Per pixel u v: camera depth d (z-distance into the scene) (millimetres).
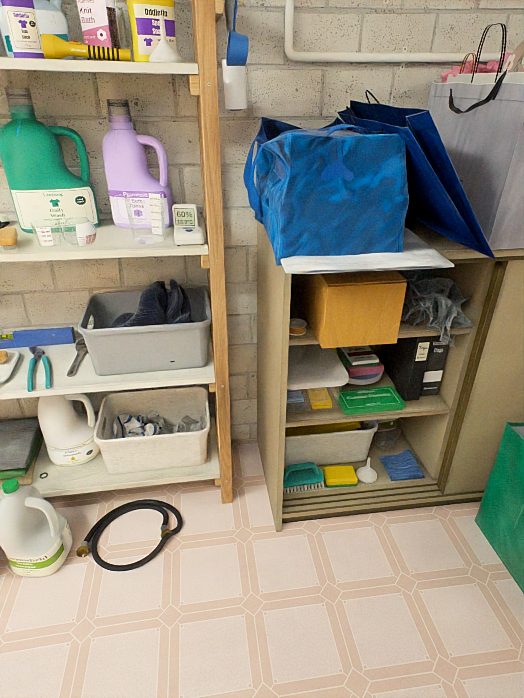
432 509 1582
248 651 1192
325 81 1287
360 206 992
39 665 1168
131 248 1134
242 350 1666
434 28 1271
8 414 1655
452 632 1239
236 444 1853
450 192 969
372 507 1506
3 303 1459
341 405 1423
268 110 1301
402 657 1185
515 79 1018
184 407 1699
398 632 1236
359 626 1247
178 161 1330
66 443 1497
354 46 1259
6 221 1220
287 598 1310
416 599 1312
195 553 1429
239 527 1511
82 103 1232
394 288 1143
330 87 1296
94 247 1138
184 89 1248
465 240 1011
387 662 1174
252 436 1872
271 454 1478
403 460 1654
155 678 1141
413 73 1311
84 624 1250
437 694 1119
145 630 1236
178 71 958
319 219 994
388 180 983
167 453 1497
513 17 1285
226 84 1106
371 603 1300
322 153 979
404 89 1327
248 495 1627
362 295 1139
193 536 1482
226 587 1336
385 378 1586
